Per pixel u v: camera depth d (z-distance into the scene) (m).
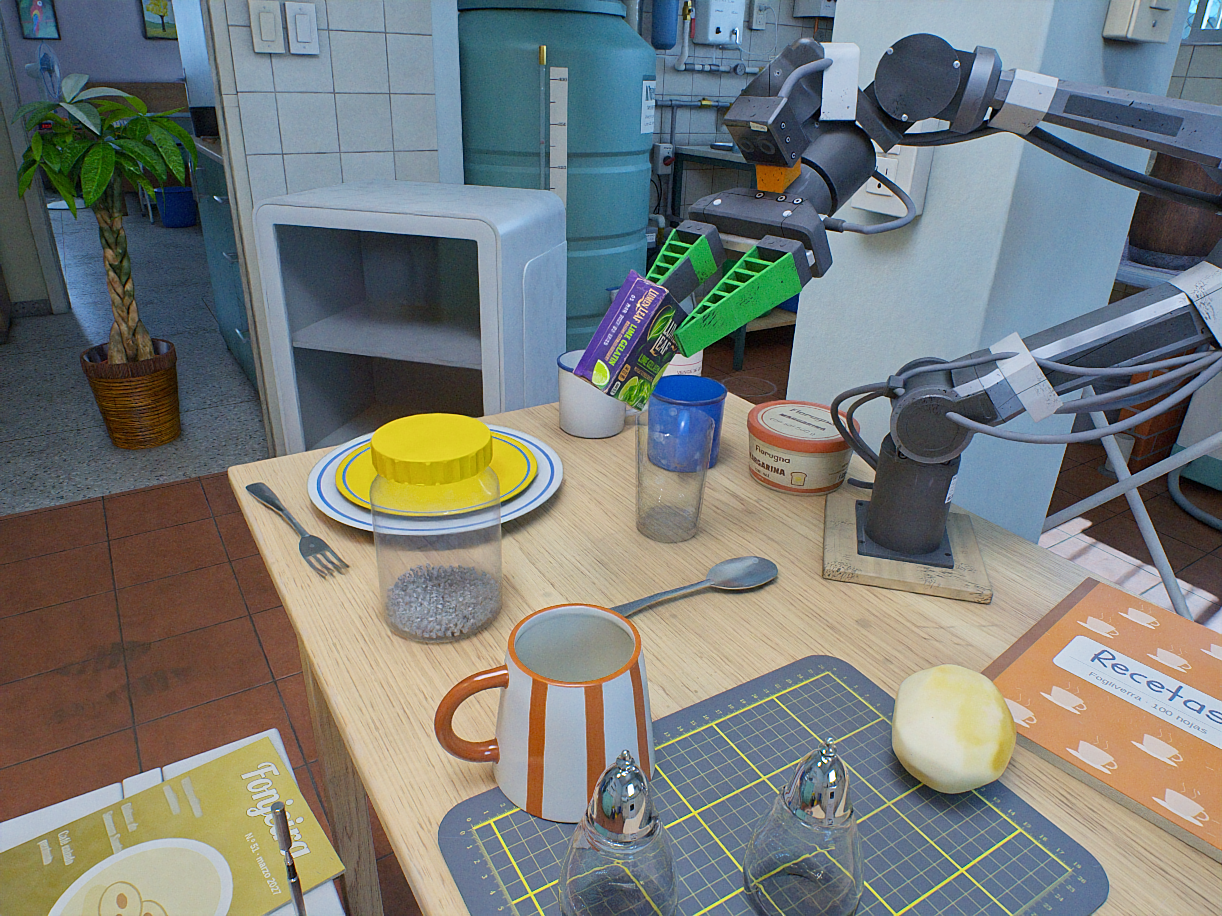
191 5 4.025
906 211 0.800
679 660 0.565
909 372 0.637
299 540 0.689
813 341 0.982
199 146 2.704
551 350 1.799
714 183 3.625
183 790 0.791
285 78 2.035
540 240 1.644
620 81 2.385
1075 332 0.583
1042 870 0.415
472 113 2.370
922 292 0.837
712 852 0.421
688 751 0.484
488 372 1.558
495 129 2.361
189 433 2.636
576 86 2.318
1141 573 2.060
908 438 0.624
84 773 1.361
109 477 2.339
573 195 2.446
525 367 1.650
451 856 0.413
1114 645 0.580
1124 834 0.440
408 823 0.434
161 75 7.705
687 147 3.376
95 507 2.179
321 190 1.653
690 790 0.458
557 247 1.740
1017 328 0.827
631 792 0.337
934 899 0.399
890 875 0.411
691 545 0.705
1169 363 0.561
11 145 3.489
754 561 0.673
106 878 0.699
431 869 0.409
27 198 3.591
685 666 0.559
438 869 0.409
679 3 3.198
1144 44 0.765
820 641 0.589
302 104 2.078
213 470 2.403
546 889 0.398
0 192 3.538
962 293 0.798
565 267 1.814
